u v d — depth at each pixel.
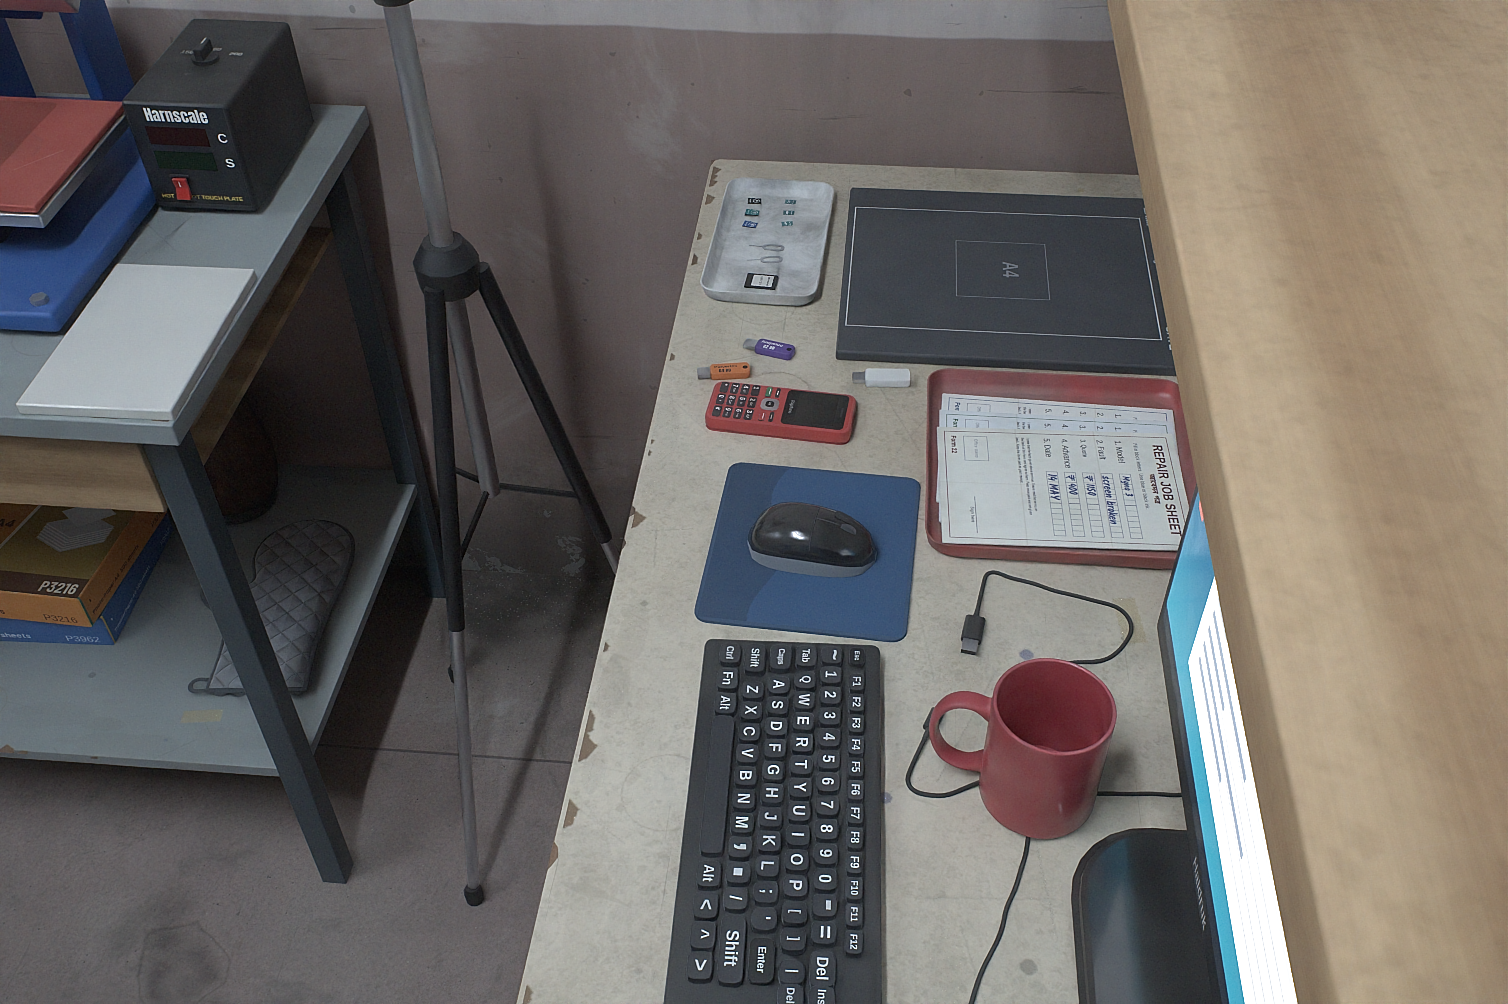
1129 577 1.154
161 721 1.713
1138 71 0.390
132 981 1.729
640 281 1.811
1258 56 0.392
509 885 1.816
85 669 1.774
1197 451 0.293
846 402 1.296
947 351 1.354
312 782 1.684
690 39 1.578
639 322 1.856
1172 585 0.965
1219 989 0.792
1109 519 1.192
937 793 1.000
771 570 1.160
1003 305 1.407
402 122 1.686
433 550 2.106
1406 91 0.376
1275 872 0.224
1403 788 0.218
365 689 2.052
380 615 2.156
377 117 1.685
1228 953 0.776
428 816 1.893
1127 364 1.337
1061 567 1.163
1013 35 1.540
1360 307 0.307
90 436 1.263
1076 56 1.549
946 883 0.952
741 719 1.028
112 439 1.263
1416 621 0.242
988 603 1.135
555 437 1.545
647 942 0.923
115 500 1.359
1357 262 0.320
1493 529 0.258
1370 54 0.392
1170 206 0.338
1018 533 1.181
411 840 1.867
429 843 1.863
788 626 1.116
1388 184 0.343
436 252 1.348
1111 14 0.445
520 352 1.458
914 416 1.304
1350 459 0.272
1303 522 0.260
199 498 1.357
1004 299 1.414
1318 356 0.295
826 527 1.145
